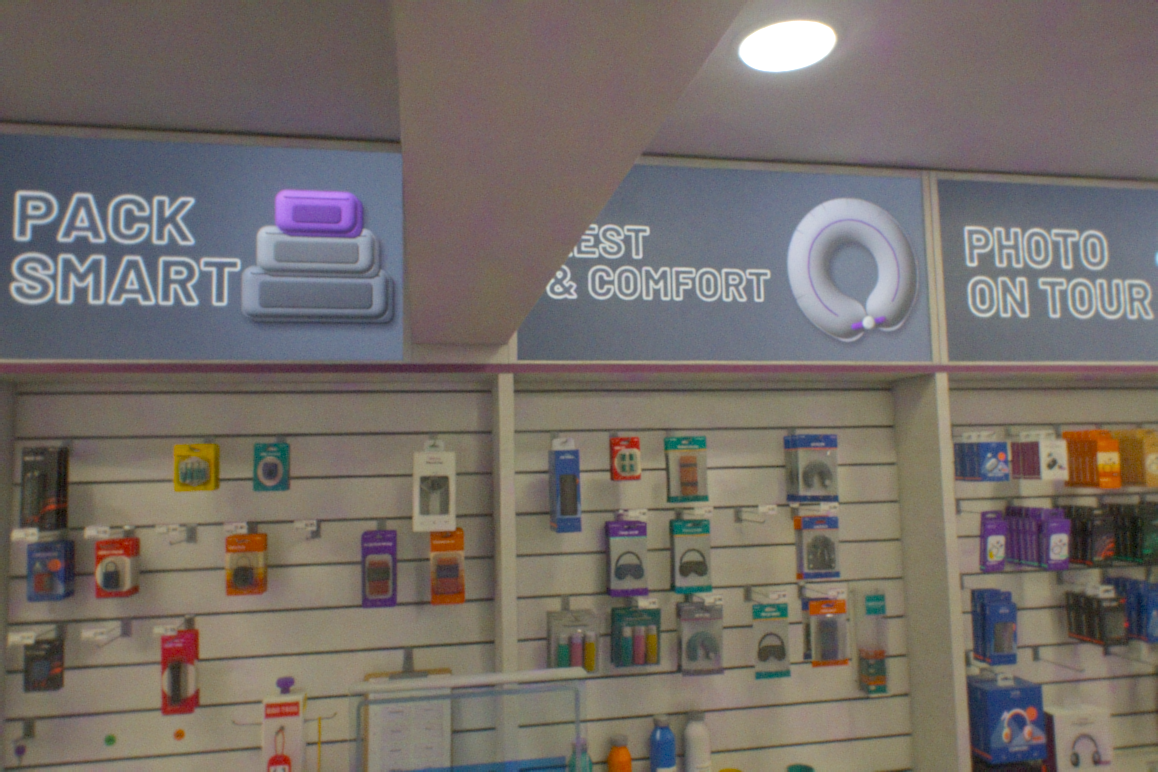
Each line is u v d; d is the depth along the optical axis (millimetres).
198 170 2037
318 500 2225
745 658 2409
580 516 2162
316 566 2208
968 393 2625
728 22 595
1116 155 2364
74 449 2123
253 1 1495
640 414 2416
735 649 2405
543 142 808
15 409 2105
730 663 2399
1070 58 1778
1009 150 2307
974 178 2444
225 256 2031
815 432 2514
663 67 660
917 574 2452
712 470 2442
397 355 2088
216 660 2146
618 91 701
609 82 684
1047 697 2581
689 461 2257
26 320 1934
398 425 2282
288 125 2034
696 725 2292
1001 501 2613
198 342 2001
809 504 2502
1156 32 1676
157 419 2167
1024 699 2337
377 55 1700
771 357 2279
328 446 2242
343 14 1544
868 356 2335
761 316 2284
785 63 1737
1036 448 2454
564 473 2163
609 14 581
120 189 1999
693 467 2258
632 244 2232
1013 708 2328
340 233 2088
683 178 2278
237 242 2039
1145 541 2483
